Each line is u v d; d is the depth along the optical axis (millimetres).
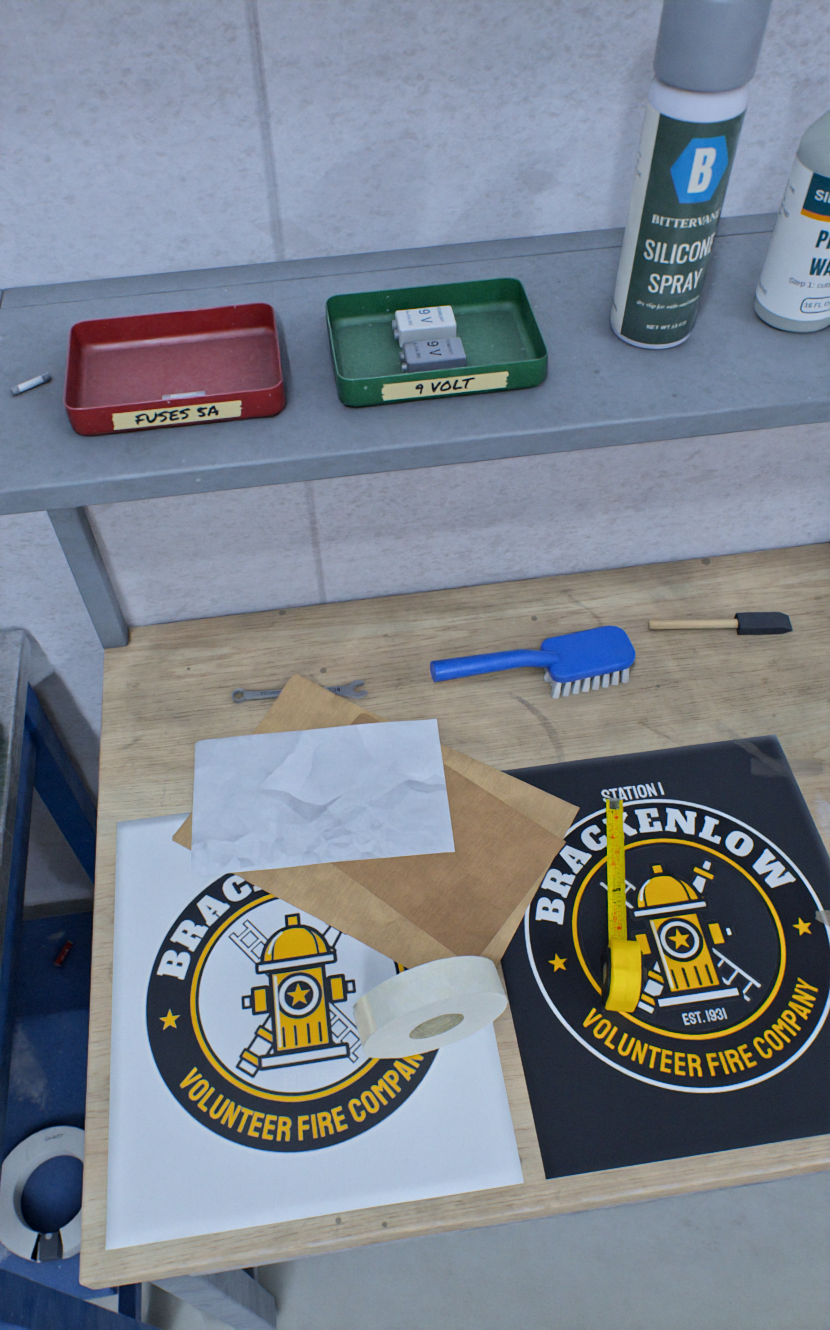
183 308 849
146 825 1081
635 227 738
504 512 1193
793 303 789
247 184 844
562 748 1127
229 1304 1213
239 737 1142
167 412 743
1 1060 1045
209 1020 956
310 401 774
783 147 884
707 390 771
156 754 1134
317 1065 929
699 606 1244
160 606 1239
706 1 608
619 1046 934
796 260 765
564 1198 861
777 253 776
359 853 1050
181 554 1174
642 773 1105
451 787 1097
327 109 806
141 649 1223
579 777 1103
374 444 743
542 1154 881
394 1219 854
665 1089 911
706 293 845
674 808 1078
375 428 754
